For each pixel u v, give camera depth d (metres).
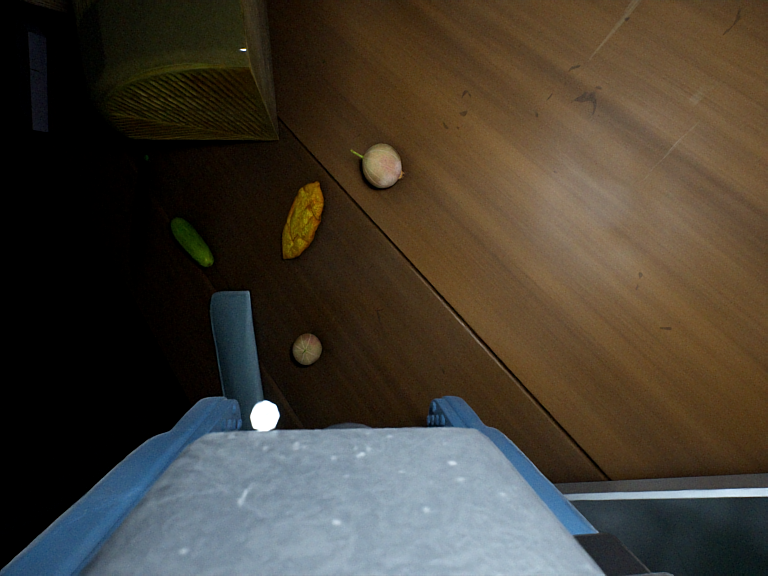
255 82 0.134
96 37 0.126
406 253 0.170
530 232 0.135
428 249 0.163
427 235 0.162
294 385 0.244
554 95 0.123
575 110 0.120
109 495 0.050
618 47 0.110
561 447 0.142
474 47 0.136
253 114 0.166
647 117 0.109
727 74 0.097
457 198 0.150
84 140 0.412
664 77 0.105
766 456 0.106
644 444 0.124
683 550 0.113
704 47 0.099
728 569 0.107
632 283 0.118
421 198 0.160
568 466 0.141
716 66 0.098
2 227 2.112
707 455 0.114
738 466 0.110
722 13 0.096
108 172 0.384
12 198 2.287
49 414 1.691
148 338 2.142
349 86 0.174
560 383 0.138
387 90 0.162
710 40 0.098
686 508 0.111
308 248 0.212
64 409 1.741
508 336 0.147
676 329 0.113
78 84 0.394
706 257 0.106
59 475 1.797
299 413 0.246
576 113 0.120
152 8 0.116
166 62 0.121
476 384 0.160
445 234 0.156
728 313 0.105
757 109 0.095
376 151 0.150
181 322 0.336
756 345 0.103
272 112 0.184
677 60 0.103
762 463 0.106
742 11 0.094
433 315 0.167
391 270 0.178
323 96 0.185
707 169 0.103
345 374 0.211
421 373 0.177
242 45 0.118
